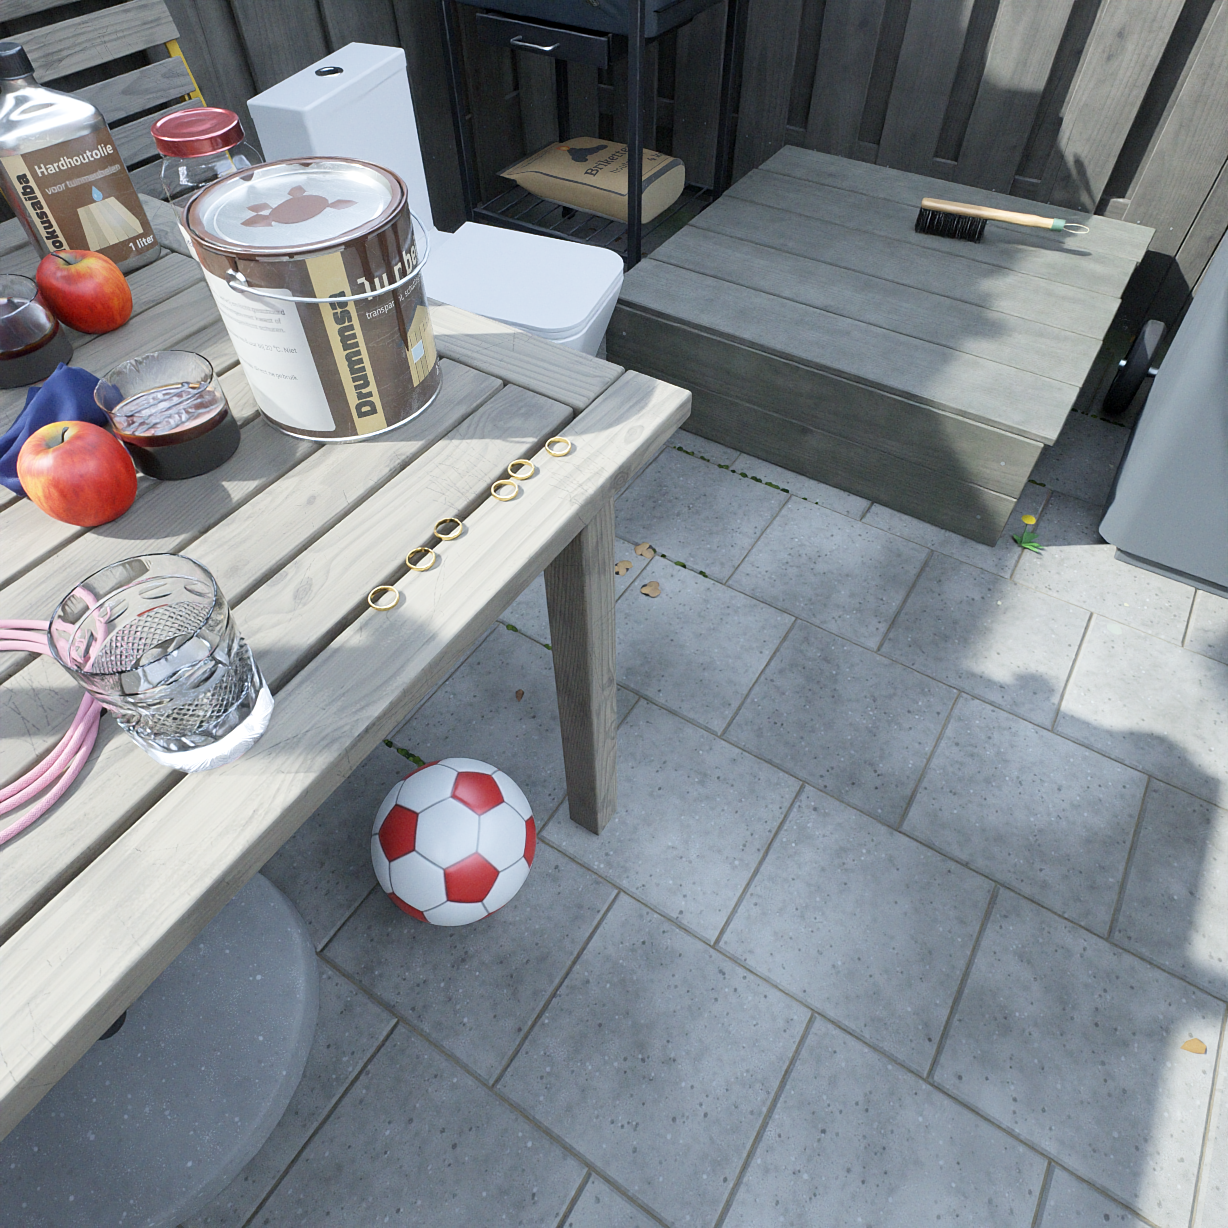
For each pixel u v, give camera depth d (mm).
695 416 1796
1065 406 1446
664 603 1518
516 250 1603
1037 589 1535
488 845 1019
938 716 1355
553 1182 954
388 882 1031
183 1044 983
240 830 442
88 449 556
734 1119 992
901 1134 981
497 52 2251
